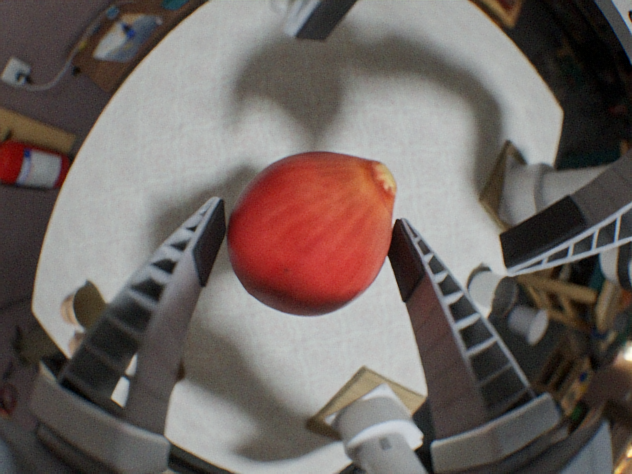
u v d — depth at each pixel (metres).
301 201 0.078
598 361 1.804
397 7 0.344
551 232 0.052
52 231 0.289
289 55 0.330
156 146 0.315
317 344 0.368
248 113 0.330
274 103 0.334
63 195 0.290
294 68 0.333
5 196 0.367
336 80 0.342
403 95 0.358
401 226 0.098
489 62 0.378
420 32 0.353
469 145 0.379
